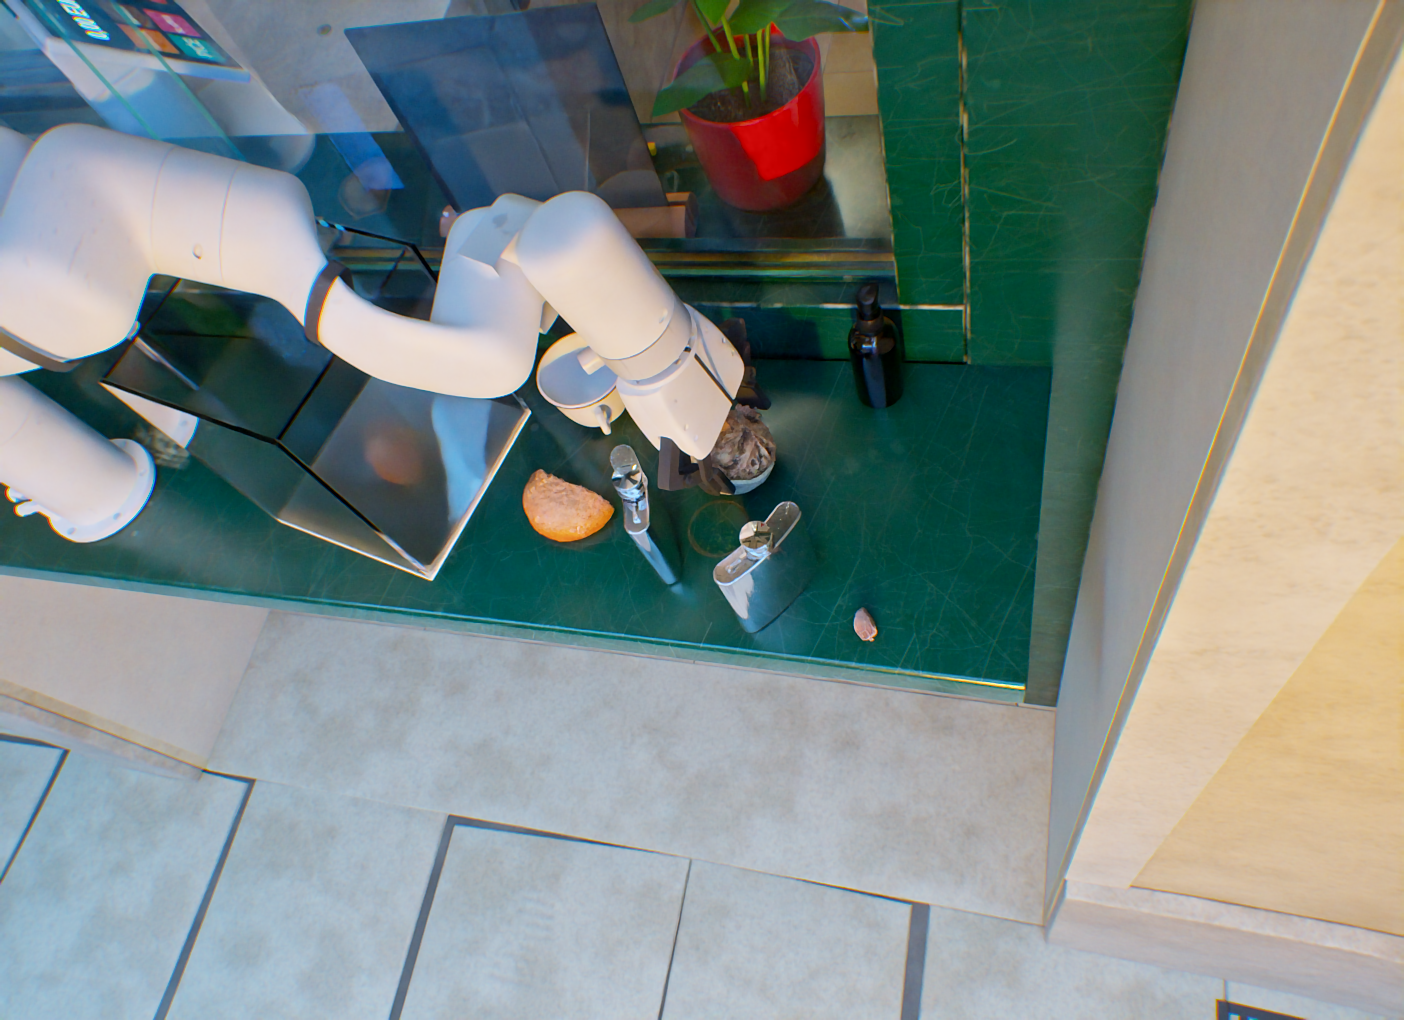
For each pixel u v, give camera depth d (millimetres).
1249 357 366
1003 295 886
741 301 979
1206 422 445
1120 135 717
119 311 664
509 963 1850
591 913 1856
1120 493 852
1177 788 789
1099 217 787
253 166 703
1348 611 490
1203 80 556
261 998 1925
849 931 1743
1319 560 439
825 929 1753
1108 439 1053
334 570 1046
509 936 1871
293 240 684
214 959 1981
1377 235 279
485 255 716
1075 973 1641
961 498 922
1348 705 592
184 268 697
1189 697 613
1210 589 483
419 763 2063
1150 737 693
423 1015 1843
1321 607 476
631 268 715
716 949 1779
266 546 1080
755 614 878
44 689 1804
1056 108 708
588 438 1048
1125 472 822
